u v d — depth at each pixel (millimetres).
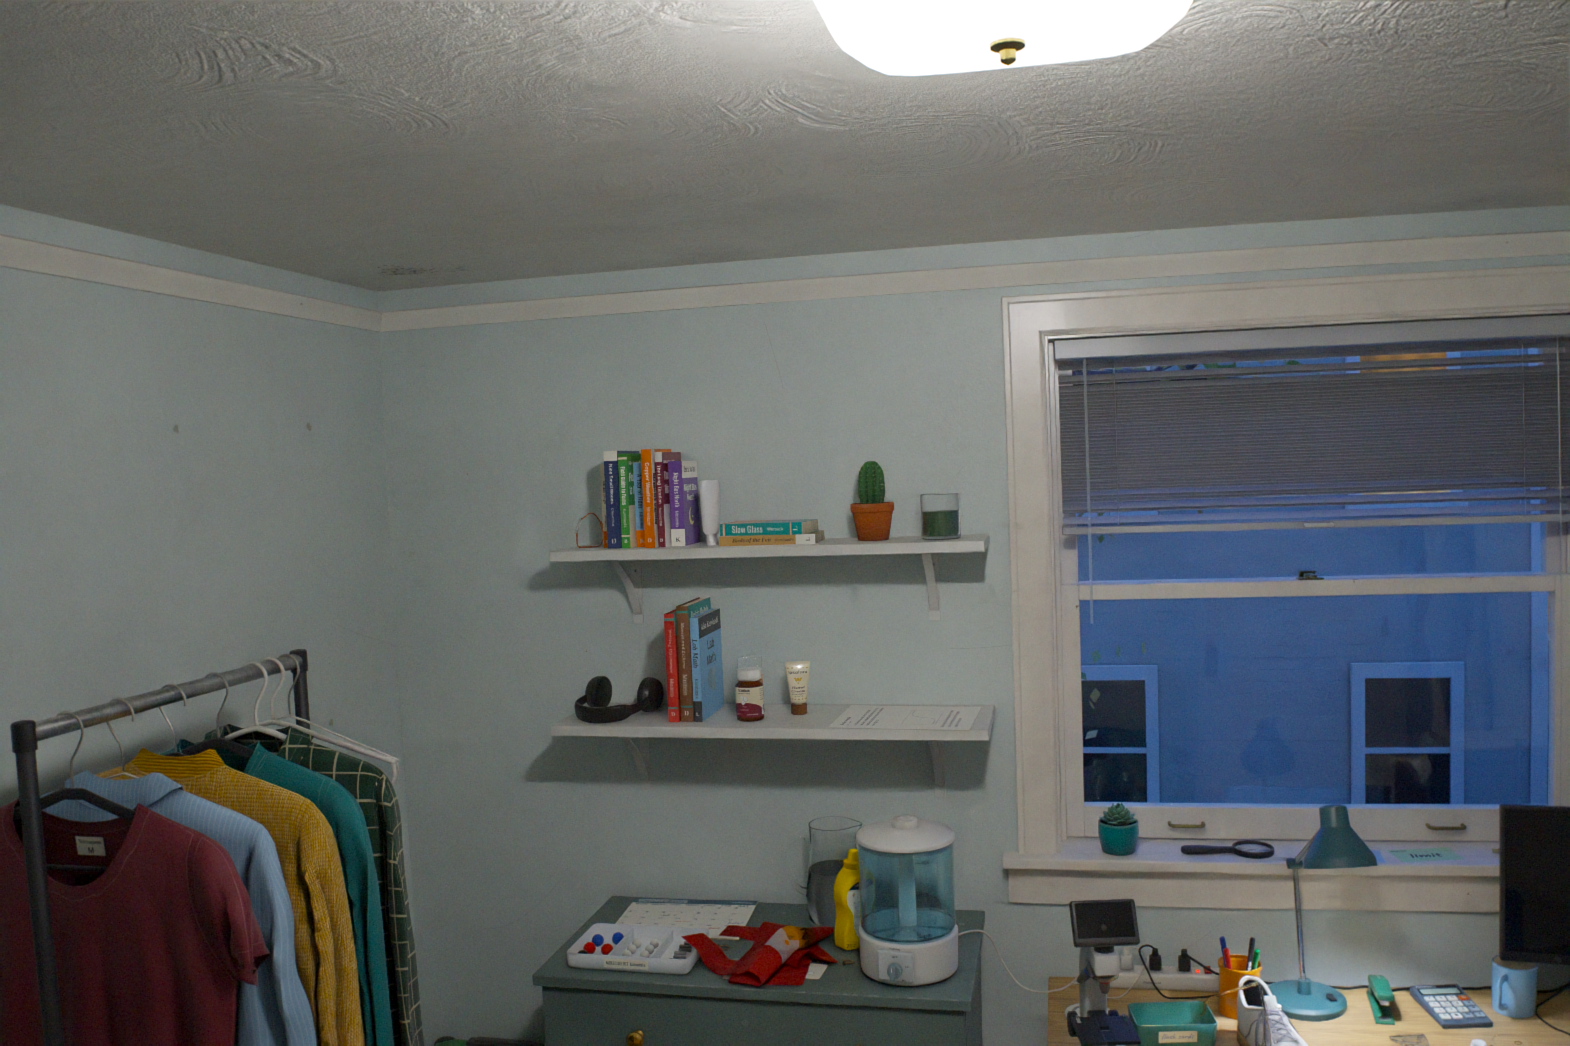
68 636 1871
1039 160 1808
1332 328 2365
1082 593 2588
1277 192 2084
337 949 1676
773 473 2618
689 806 2703
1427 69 1401
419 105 1412
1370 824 2485
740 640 2655
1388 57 1355
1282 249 2346
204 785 1685
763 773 2661
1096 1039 1988
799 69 1346
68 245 1888
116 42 1148
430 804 2844
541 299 2688
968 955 2317
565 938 2788
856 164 1795
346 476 2657
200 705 2169
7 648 1754
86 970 1508
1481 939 2355
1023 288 2482
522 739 2783
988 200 2083
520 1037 2829
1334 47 1318
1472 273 2277
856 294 2548
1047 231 2394
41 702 1813
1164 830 2578
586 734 2488
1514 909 2224
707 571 2663
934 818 2584
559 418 2718
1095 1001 2099
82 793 1518
